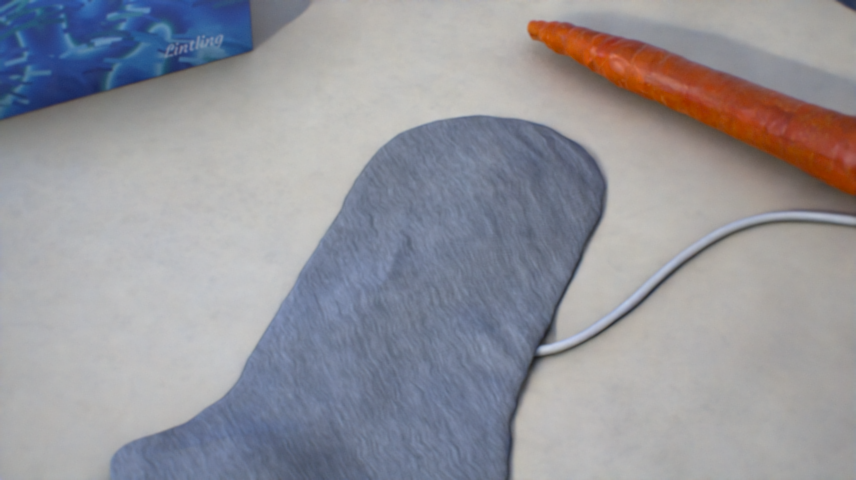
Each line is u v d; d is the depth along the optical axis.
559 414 0.802
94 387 0.814
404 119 0.922
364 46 0.957
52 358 0.825
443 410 0.801
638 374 0.816
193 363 0.822
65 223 0.878
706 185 0.890
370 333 0.825
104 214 0.882
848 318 0.835
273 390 0.807
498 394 0.806
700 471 0.781
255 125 0.920
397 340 0.824
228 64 0.949
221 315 0.840
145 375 0.818
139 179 0.897
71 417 0.803
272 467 0.769
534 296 0.842
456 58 0.950
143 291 0.850
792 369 0.816
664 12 0.972
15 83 0.917
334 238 0.867
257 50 0.956
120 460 0.776
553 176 0.884
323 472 0.775
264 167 0.901
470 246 0.853
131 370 0.820
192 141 0.913
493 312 0.833
